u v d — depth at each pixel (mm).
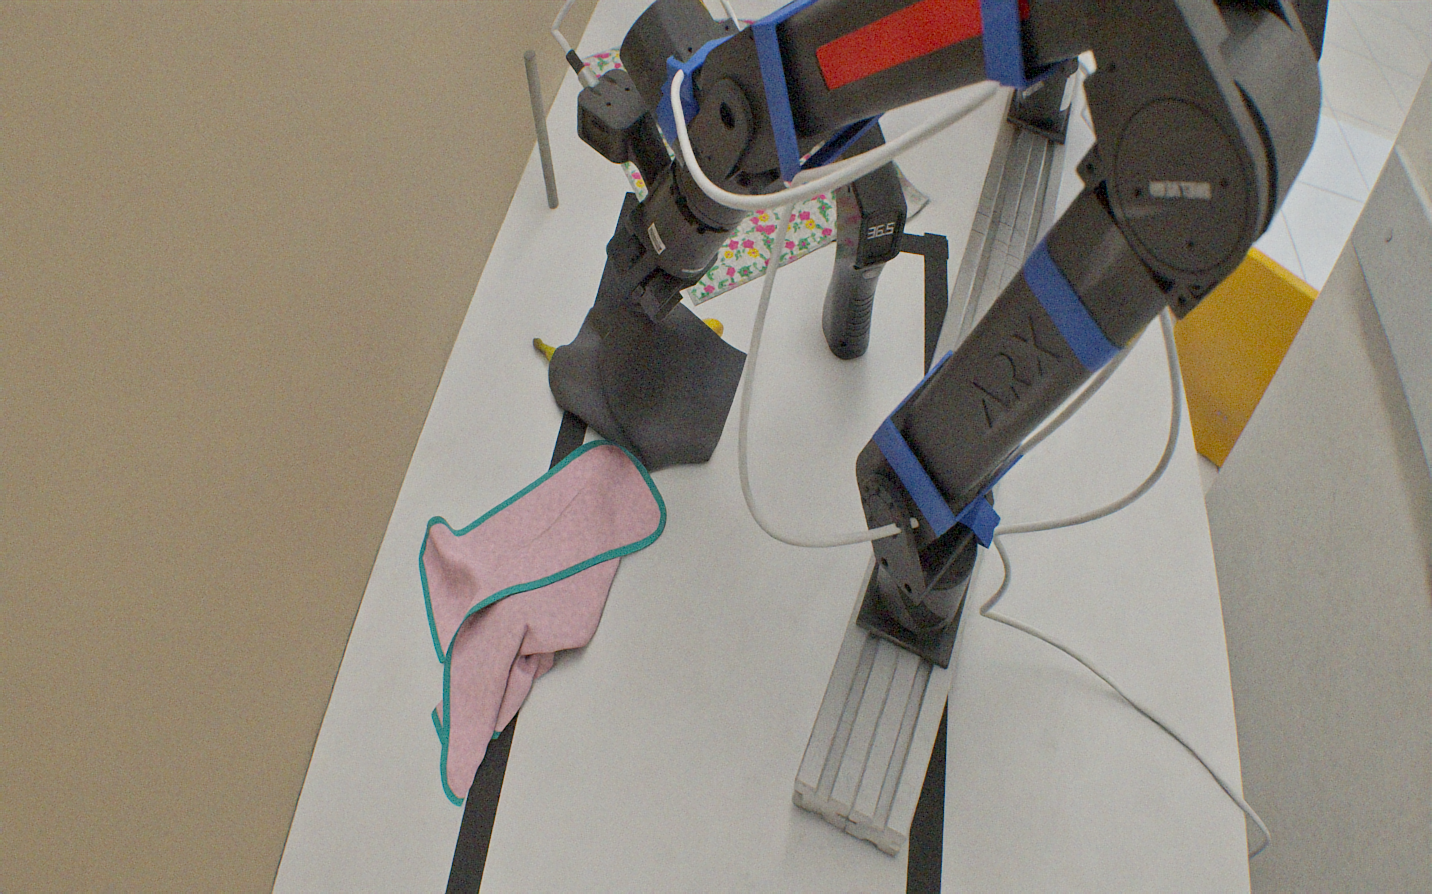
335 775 544
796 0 416
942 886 503
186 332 391
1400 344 673
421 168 641
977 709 564
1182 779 527
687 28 467
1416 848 573
